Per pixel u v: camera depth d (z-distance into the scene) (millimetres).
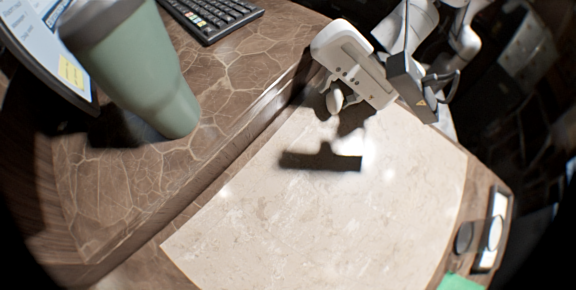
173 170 153
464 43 302
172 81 129
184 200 187
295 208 212
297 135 290
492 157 580
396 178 234
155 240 145
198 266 133
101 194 106
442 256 104
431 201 192
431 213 176
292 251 167
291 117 312
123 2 64
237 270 140
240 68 252
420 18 187
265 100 238
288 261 156
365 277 124
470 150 821
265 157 263
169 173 150
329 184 237
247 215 201
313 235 184
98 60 65
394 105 334
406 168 244
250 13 322
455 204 171
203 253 150
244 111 209
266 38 298
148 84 104
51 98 160
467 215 143
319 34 260
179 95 149
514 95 496
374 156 264
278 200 220
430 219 168
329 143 282
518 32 352
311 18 349
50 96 157
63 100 172
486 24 662
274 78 243
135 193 124
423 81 140
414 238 153
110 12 58
